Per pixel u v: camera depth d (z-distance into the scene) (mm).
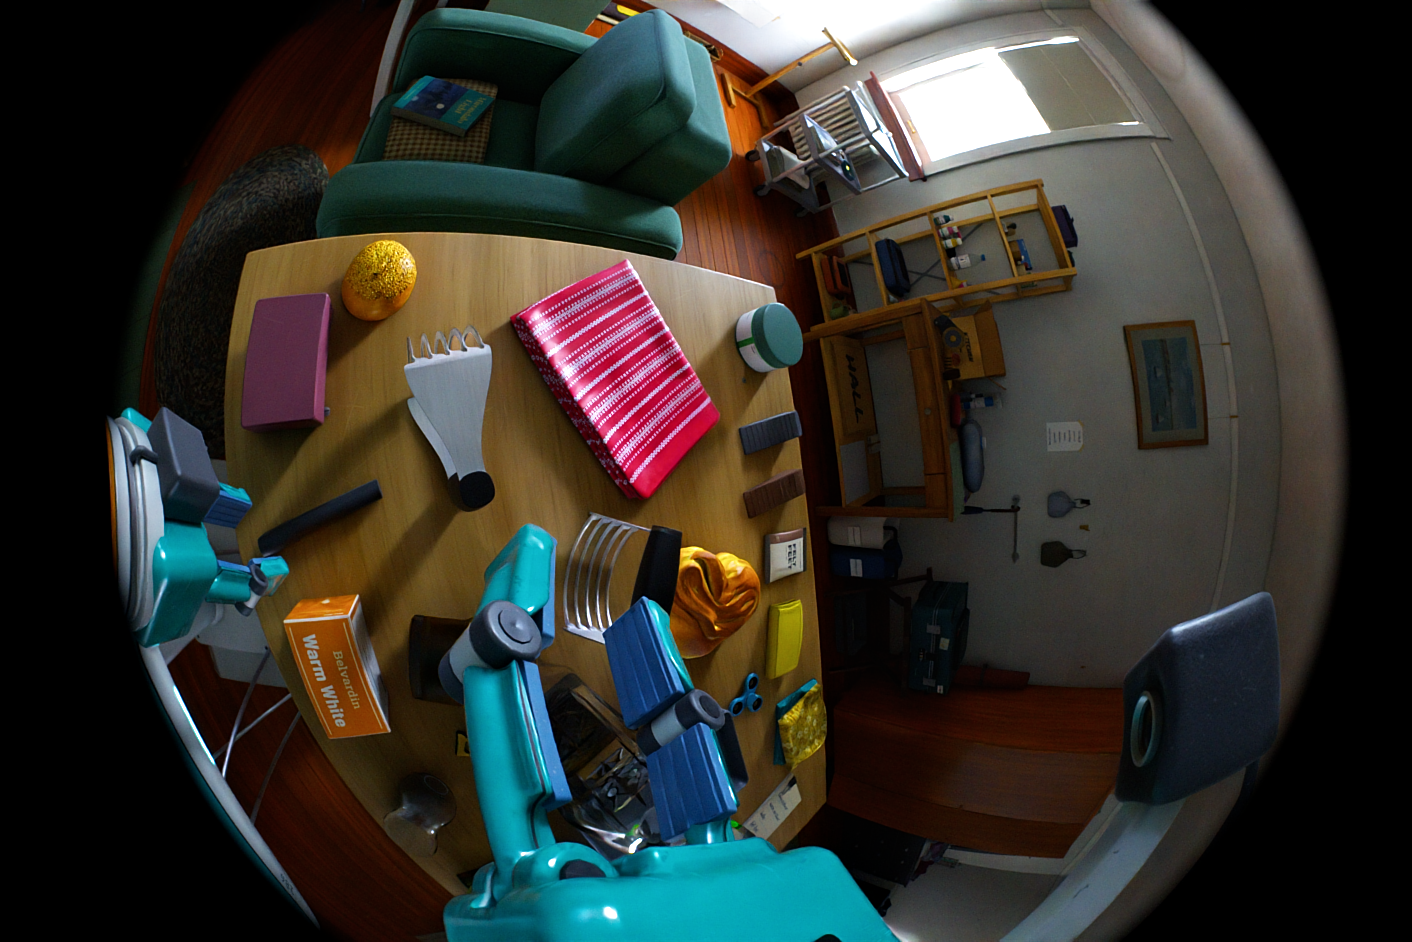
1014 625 1745
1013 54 917
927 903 1569
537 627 73
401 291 223
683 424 452
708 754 81
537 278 339
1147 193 760
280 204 343
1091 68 577
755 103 1920
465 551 284
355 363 213
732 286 550
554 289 354
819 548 2035
